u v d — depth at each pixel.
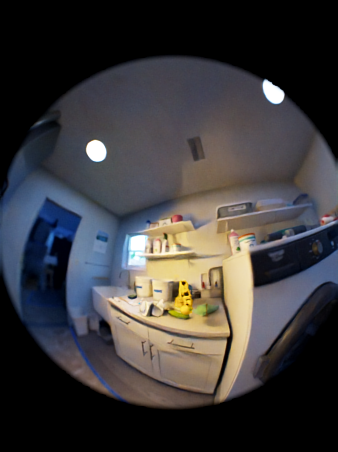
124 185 1.197
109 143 0.558
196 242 1.113
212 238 1.046
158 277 1.135
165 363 0.217
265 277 0.163
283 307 0.089
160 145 0.709
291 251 0.137
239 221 0.738
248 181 1.040
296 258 0.119
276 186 0.807
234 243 0.634
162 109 0.340
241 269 0.274
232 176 1.029
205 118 0.404
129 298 0.730
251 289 0.174
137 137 0.585
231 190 1.159
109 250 1.655
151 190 1.363
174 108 0.335
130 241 1.779
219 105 0.246
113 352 0.331
